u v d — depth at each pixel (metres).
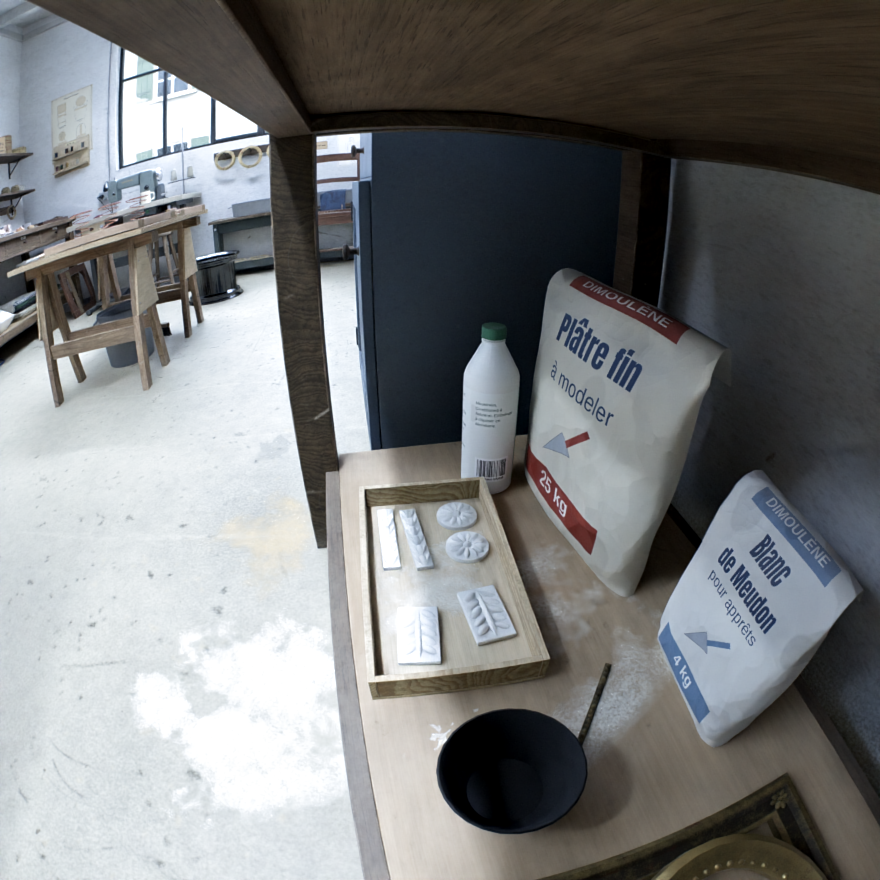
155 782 0.459
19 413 1.445
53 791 0.381
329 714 0.615
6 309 2.167
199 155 2.857
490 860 0.310
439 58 0.273
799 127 0.261
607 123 0.533
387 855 0.312
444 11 0.173
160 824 0.404
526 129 0.566
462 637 0.539
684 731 0.413
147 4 0.074
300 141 0.539
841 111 0.177
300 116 0.380
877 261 0.363
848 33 0.083
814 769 0.328
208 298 2.622
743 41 0.140
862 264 0.388
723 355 0.435
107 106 2.320
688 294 0.768
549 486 0.688
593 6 0.148
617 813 0.342
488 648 0.525
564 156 0.743
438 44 0.236
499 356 0.674
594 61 0.247
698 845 0.283
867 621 0.418
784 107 0.225
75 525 0.911
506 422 0.714
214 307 2.550
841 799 0.282
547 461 0.691
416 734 0.432
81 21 0.066
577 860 0.303
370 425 0.959
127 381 1.653
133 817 0.399
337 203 3.182
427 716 0.452
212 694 0.615
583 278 0.630
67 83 2.032
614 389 0.524
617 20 0.161
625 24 0.164
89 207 2.752
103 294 1.867
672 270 0.799
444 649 0.524
